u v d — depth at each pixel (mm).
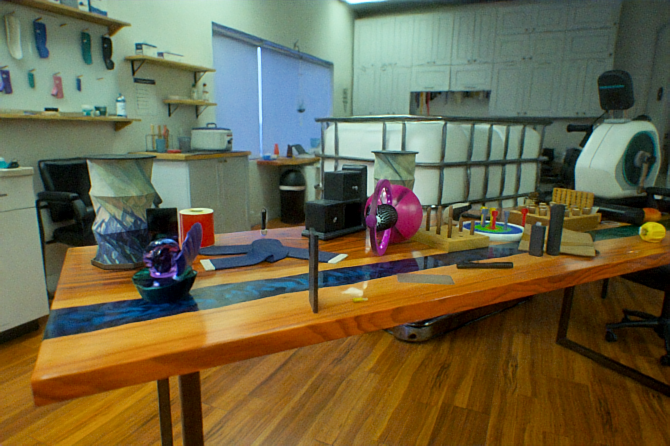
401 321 922
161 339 753
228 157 3704
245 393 1889
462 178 2341
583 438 1644
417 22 6784
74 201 2580
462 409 1804
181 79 3896
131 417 1721
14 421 1687
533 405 1838
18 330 2349
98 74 3143
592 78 6001
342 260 1222
